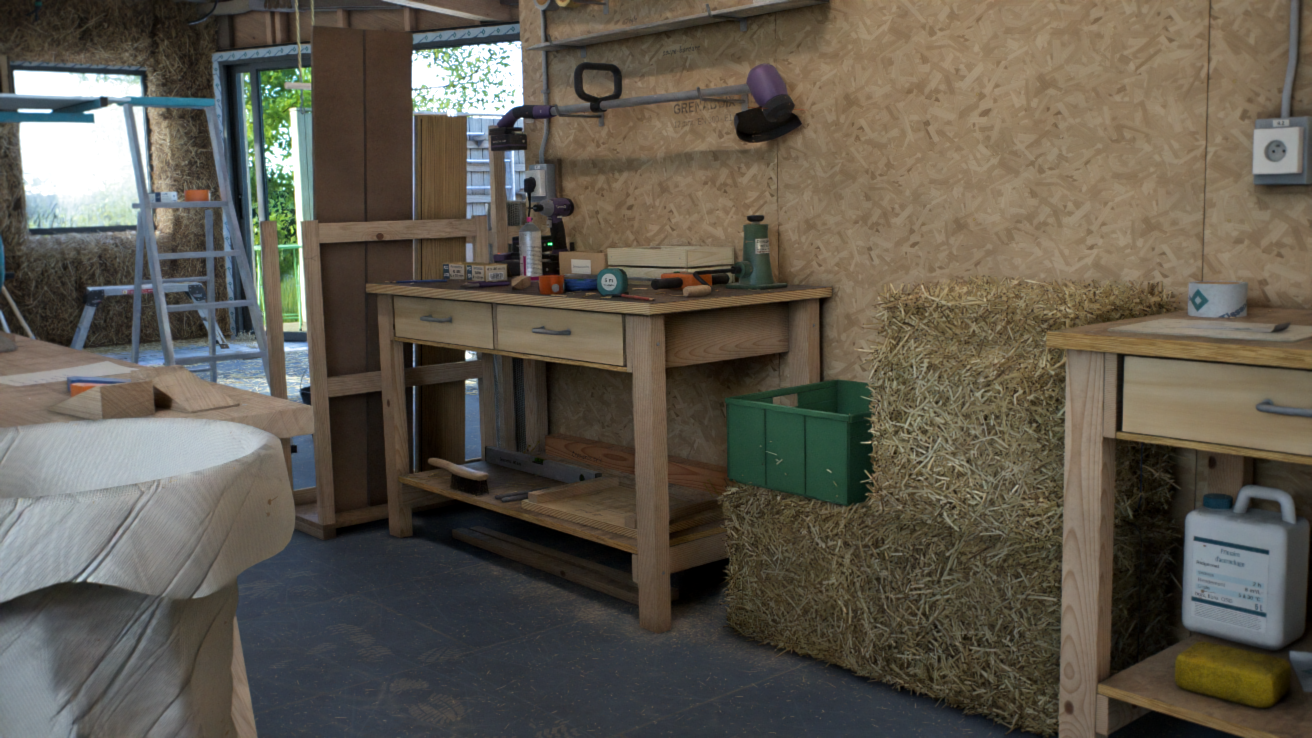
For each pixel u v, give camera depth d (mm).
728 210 3582
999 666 2459
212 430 1347
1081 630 2160
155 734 1139
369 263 4040
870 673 2702
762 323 3285
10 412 1682
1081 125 2728
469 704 2635
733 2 3482
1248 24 2437
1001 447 2412
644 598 3064
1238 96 2467
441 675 2802
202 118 9980
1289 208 2415
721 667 2811
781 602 2905
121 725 1114
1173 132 2574
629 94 3856
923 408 2551
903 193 3110
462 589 3427
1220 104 2495
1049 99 2780
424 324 3723
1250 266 2484
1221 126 2498
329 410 4038
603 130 3969
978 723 2478
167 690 1136
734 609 3002
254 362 8656
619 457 3856
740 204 3543
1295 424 1852
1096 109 2698
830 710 2560
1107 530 2130
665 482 3014
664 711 2576
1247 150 2464
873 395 2591
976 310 2474
